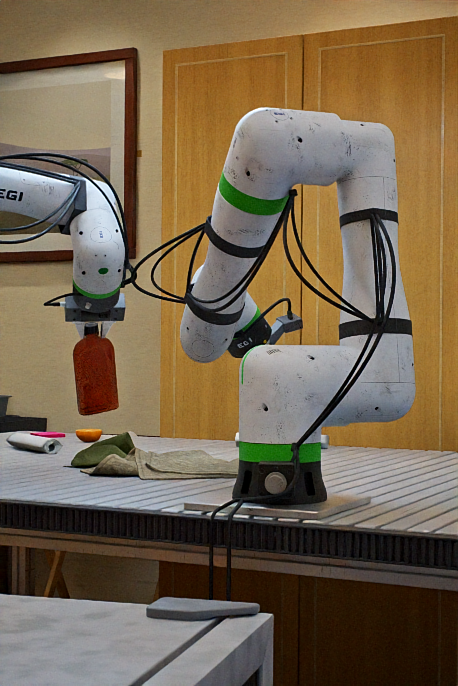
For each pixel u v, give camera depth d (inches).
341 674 127.58
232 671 41.24
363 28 126.85
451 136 122.58
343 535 68.07
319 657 128.69
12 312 173.15
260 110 77.30
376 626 125.88
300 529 69.24
